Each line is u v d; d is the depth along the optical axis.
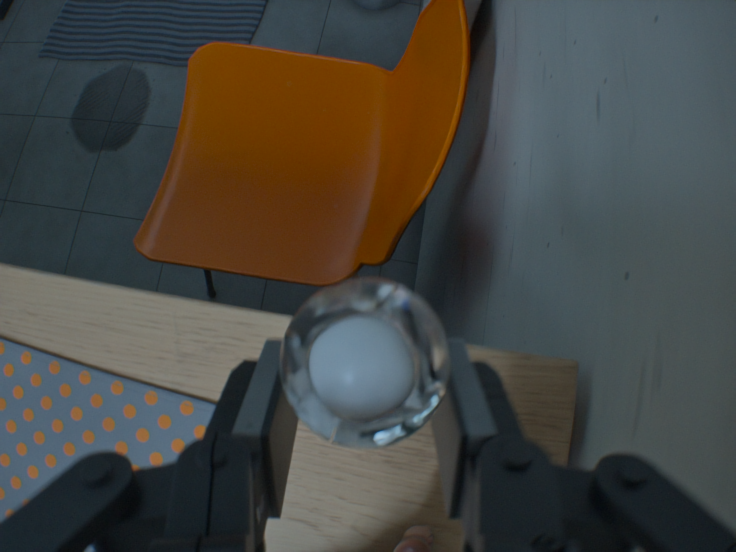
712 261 0.191
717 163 0.193
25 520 0.057
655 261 0.240
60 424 0.258
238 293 1.283
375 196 0.851
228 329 0.278
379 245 0.757
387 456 0.269
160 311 0.278
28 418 0.257
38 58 1.397
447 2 0.607
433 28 0.673
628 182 0.279
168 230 0.830
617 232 0.286
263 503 0.080
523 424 0.277
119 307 0.277
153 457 0.259
